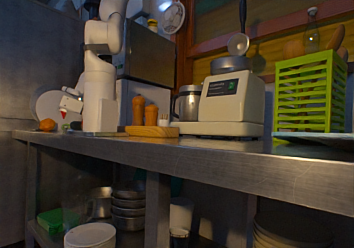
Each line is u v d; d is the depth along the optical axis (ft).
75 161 4.713
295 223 2.341
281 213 2.437
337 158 0.609
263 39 3.588
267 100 3.004
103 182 5.252
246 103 2.053
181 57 4.251
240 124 2.020
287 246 1.807
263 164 0.690
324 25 2.994
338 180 0.555
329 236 1.957
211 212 3.612
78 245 2.578
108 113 1.922
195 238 3.375
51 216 3.694
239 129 2.020
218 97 2.189
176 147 0.961
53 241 3.132
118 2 2.346
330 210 0.565
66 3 4.843
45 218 3.604
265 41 3.561
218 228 3.510
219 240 3.492
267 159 0.681
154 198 1.395
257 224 2.078
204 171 0.851
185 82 4.370
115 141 1.322
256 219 2.284
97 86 1.866
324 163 0.576
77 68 4.687
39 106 3.688
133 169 5.192
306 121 2.115
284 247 1.829
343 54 2.085
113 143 1.338
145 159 1.112
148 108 2.147
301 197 0.612
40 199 4.206
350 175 0.538
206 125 2.231
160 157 1.032
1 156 3.725
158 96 3.672
